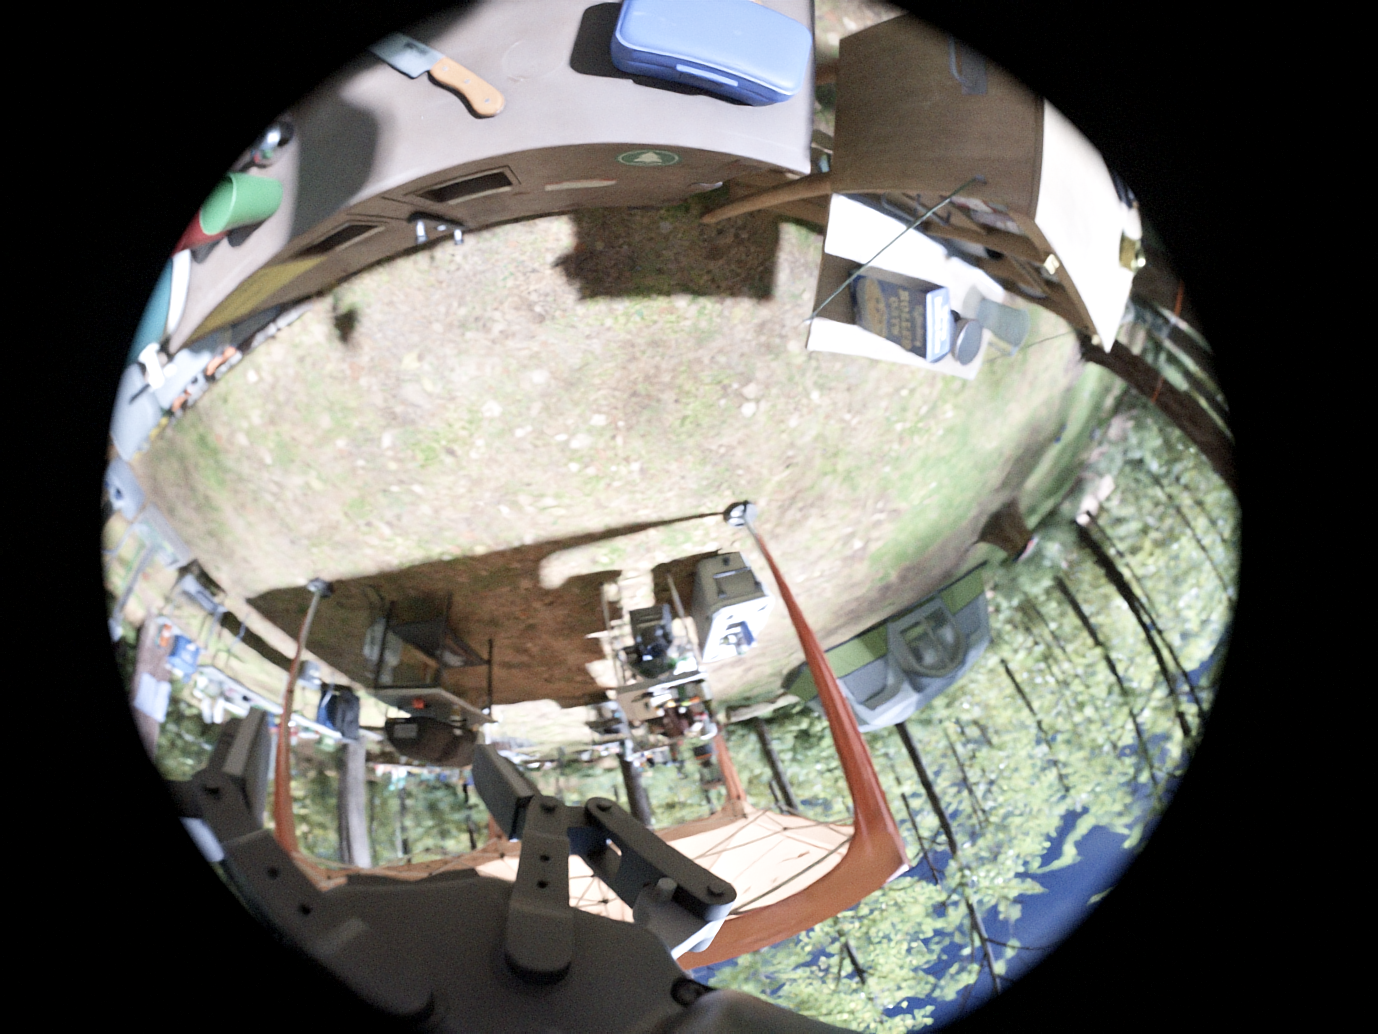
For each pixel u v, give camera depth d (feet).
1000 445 7.875
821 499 7.094
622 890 0.190
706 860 7.063
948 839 16.546
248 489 2.632
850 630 17.085
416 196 0.734
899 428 6.030
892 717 16.745
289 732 2.555
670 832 8.894
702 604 7.397
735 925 1.803
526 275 2.762
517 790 0.251
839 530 8.324
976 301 1.743
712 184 1.381
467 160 0.520
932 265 1.507
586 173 1.104
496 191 1.097
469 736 5.300
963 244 1.222
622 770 24.958
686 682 5.677
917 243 1.376
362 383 2.807
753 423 5.139
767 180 1.955
